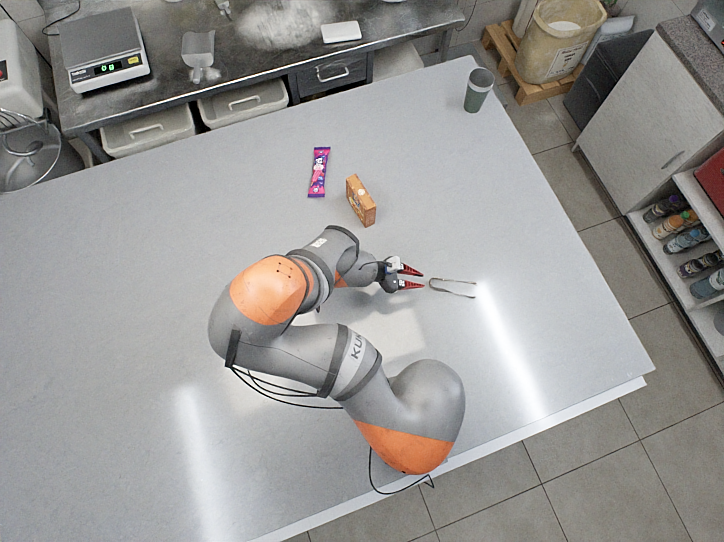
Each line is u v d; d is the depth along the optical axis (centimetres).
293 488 126.6
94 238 152.0
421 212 156.7
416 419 90.7
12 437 130.1
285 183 160.0
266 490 126.4
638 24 259.7
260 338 83.7
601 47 237.9
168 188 158.8
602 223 252.6
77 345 139.6
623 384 137.7
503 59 278.9
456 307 145.2
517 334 142.4
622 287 239.7
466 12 273.0
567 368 138.9
